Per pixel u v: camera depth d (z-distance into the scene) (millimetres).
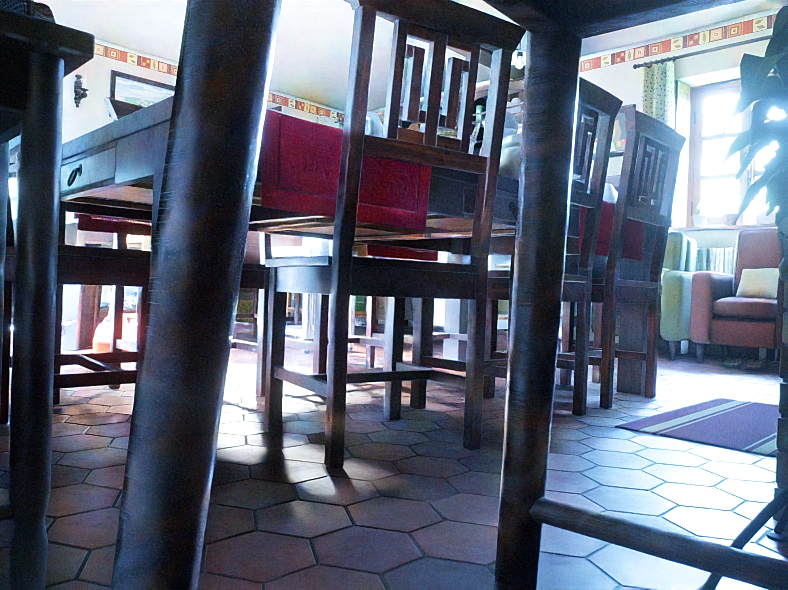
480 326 1581
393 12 1346
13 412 664
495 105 1531
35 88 659
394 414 1906
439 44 1432
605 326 2260
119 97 5698
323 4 4705
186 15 197
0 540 931
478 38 1465
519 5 315
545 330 364
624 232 2249
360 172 1370
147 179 1315
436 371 1724
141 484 192
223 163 193
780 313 3666
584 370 2095
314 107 7250
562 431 1860
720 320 3922
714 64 4734
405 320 6948
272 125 1304
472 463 1474
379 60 5829
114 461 1368
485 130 1558
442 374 1700
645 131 2234
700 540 319
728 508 1211
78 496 1138
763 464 1553
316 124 1389
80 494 1149
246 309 6177
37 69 659
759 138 1029
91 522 1019
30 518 669
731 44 4539
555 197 355
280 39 5414
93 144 1490
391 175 1549
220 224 194
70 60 683
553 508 368
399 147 1415
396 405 1909
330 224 2186
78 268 1405
